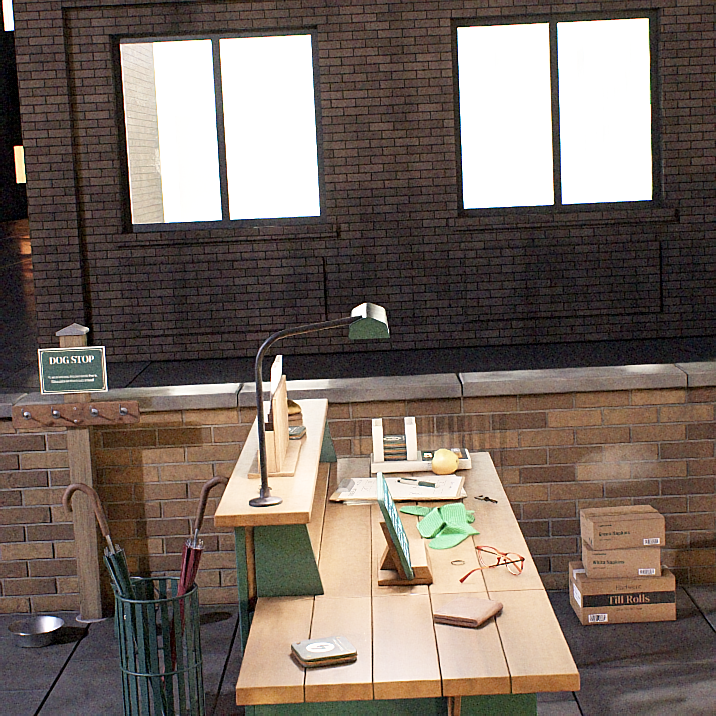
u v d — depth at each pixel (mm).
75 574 5905
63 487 5860
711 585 5871
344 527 3334
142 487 5853
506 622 2611
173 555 5894
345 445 5824
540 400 5793
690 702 4664
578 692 4795
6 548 5892
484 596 2768
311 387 5819
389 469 3870
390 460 3890
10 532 5883
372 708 2860
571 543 5873
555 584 5897
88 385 5665
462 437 5820
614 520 5448
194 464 5842
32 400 5825
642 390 5784
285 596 2828
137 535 5882
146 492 5856
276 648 2531
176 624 4369
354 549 3143
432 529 3261
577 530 5866
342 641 2503
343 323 2809
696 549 5877
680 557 5877
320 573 2974
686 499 5847
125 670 4414
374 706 2859
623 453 5820
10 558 5898
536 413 5800
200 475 5846
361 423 5811
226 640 5486
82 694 4992
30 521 5876
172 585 4584
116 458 5838
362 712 2861
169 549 5888
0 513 5872
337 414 5807
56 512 5872
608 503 5848
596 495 5845
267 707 2861
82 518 5748
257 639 2583
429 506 3494
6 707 4903
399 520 3051
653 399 5788
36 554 5895
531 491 5845
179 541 5883
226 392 5793
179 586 4474
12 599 5923
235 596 5914
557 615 5593
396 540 2826
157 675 4366
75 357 5650
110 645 5491
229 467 5840
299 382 5968
